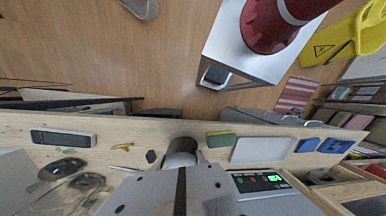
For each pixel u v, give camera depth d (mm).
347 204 346
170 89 976
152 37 785
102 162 257
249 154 344
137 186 92
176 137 264
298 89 1238
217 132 267
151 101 993
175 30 792
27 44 685
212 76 766
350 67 1156
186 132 263
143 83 912
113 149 234
